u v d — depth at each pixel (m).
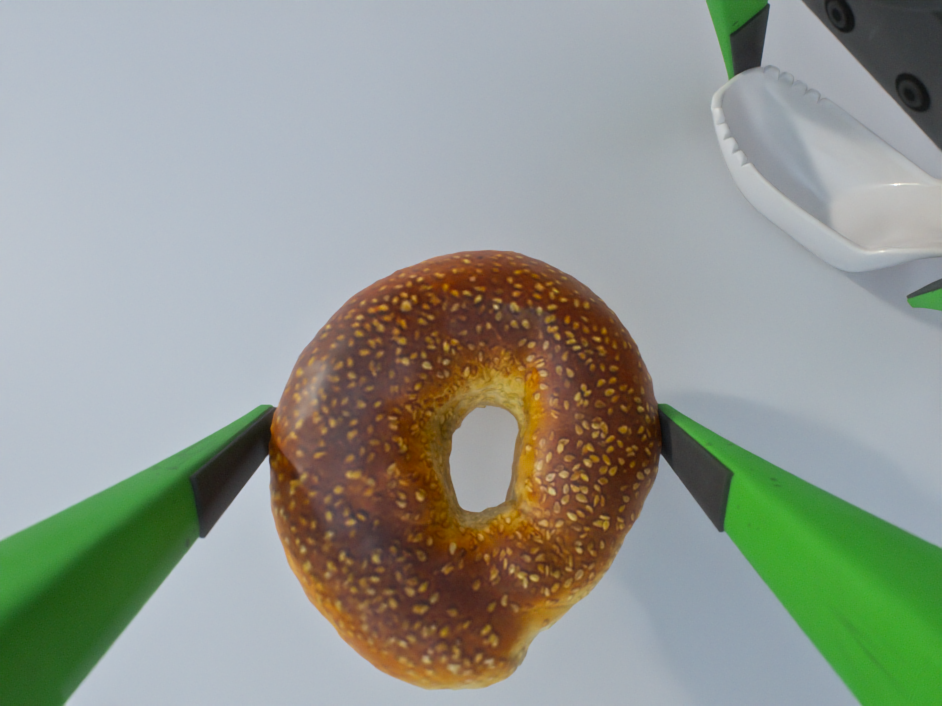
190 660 0.151
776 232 0.191
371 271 0.185
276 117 0.202
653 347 0.179
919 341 0.181
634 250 0.189
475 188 0.195
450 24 0.215
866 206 0.178
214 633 0.153
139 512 0.077
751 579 0.159
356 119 0.202
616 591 0.158
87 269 0.184
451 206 0.192
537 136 0.201
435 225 0.190
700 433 0.110
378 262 0.186
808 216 0.164
